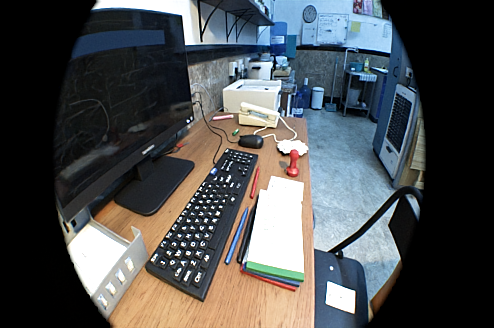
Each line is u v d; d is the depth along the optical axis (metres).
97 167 0.347
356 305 0.472
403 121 1.435
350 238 0.589
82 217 0.386
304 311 0.249
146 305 0.261
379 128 1.970
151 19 0.441
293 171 0.523
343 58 3.258
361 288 0.512
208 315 0.253
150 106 0.484
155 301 0.267
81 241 0.344
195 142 0.757
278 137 0.759
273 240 0.334
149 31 0.441
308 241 0.351
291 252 0.311
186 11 0.806
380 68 3.058
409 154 1.366
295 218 0.374
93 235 0.362
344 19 2.983
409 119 1.312
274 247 0.321
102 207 0.448
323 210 1.425
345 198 1.515
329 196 1.553
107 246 0.342
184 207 0.447
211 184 0.483
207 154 0.666
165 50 0.513
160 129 0.534
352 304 0.477
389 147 1.675
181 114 0.630
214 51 1.081
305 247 0.340
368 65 3.129
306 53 3.473
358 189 1.594
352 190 1.591
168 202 0.463
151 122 0.495
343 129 2.755
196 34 0.916
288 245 0.323
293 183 0.503
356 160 2.002
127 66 0.394
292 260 0.298
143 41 0.428
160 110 0.525
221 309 0.260
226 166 0.559
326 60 3.389
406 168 1.421
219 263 0.324
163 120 0.543
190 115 0.688
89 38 0.288
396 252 1.022
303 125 0.857
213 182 0.490
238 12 1.288
